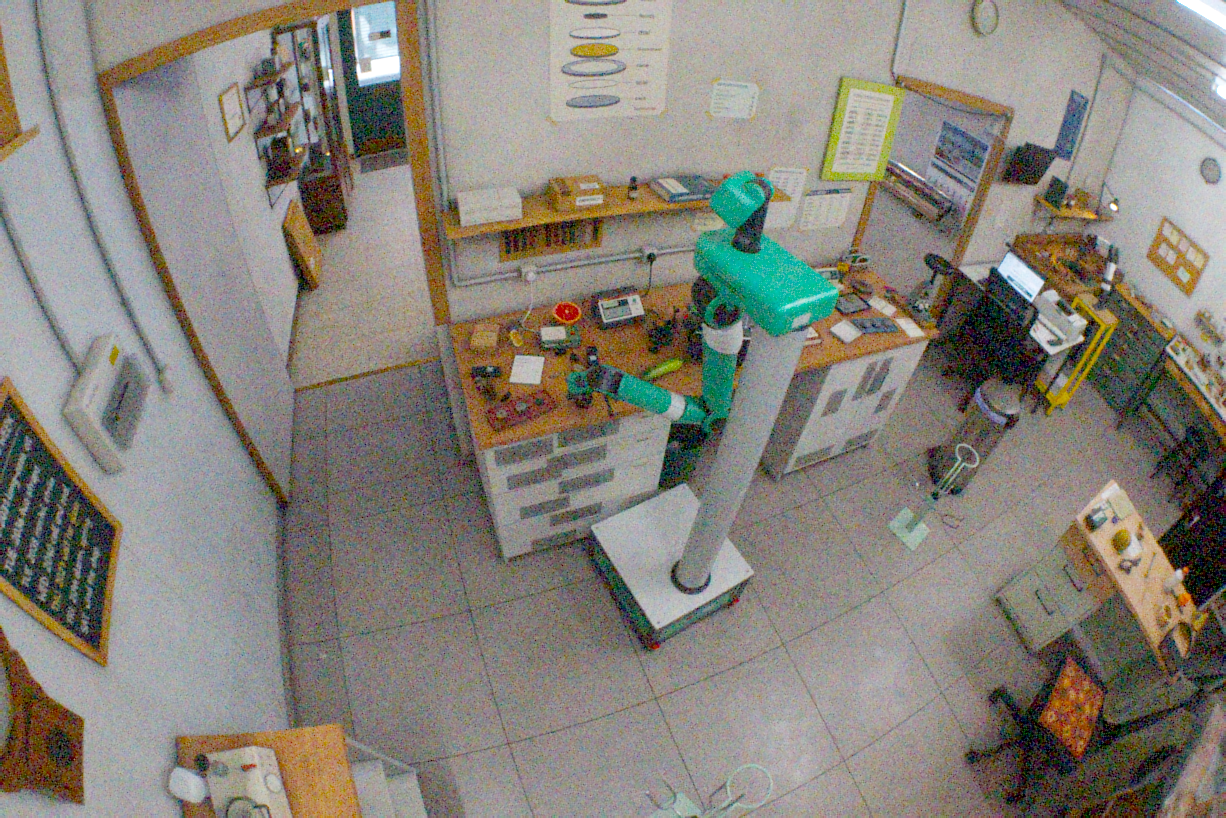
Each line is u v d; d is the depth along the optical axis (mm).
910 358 2302
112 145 1077
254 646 1619
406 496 2537
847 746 1710
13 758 299
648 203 1816
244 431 2044
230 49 2144
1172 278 2534
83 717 595
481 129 1601
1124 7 989
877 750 1679
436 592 2195
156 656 980
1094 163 2795
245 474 2040
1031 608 1873
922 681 1875
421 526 2425
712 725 1821
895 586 2231
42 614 585
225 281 2037
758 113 1864
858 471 2729
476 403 1794
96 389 918
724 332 1330
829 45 1708
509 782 1641
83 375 916
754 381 1207
